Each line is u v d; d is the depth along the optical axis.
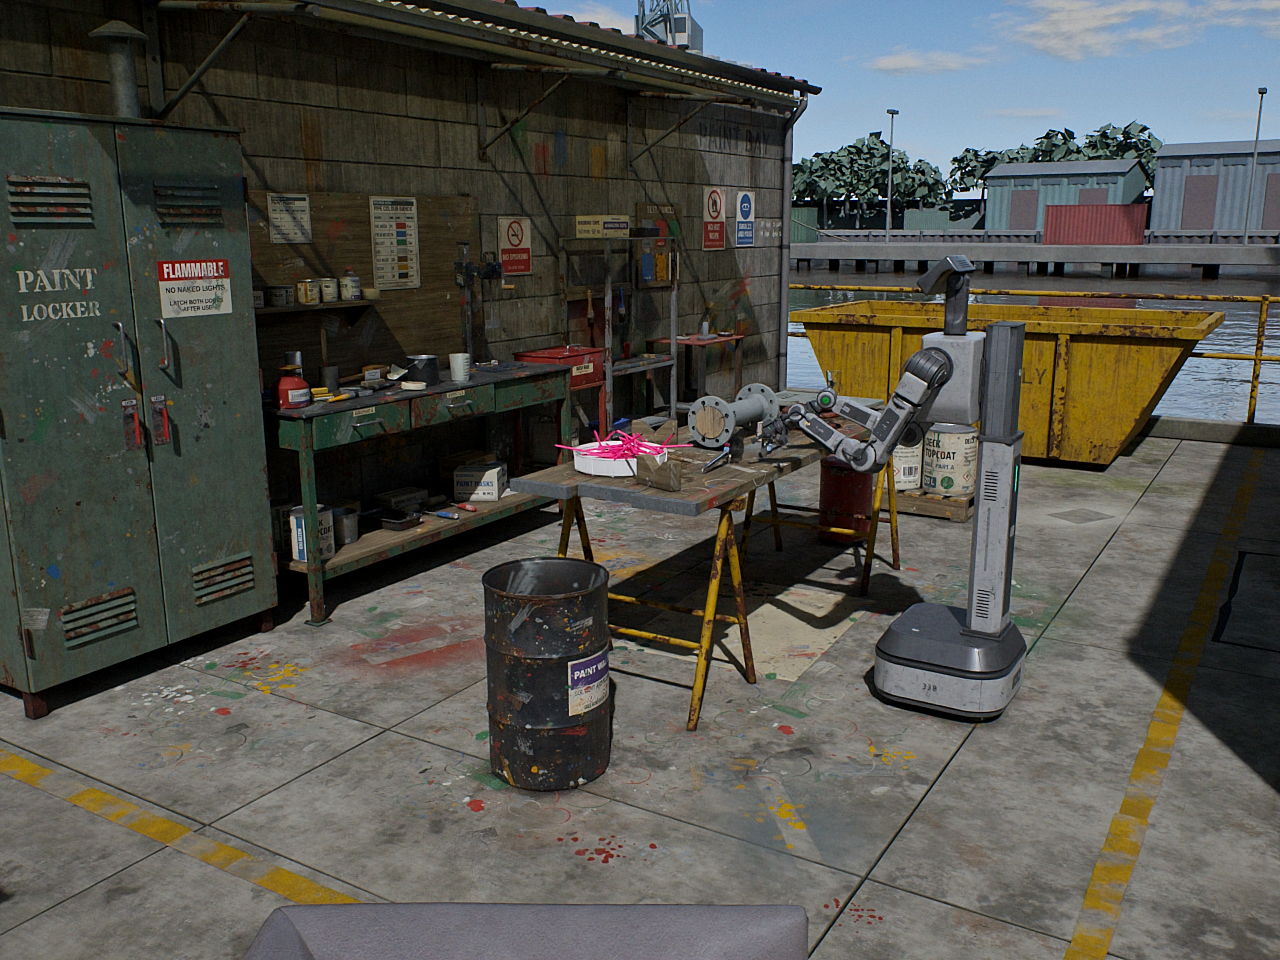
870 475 5.525
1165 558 5.343
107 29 3.856
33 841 2.906
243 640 4.317
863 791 3.149
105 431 3.679
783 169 9.113
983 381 3.479
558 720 3.099
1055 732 3.512
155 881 2.726
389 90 5.322
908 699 3.630
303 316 4.976
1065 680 3.913
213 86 4.500
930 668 3.557
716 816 3.018
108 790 3.168
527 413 6.552
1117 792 3.140
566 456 5.866
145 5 4.197
